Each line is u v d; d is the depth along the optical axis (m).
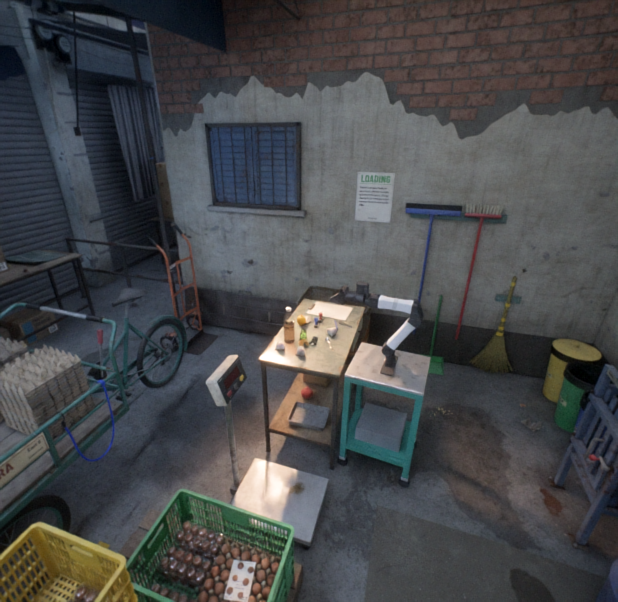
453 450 2.495
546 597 1.720
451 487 2.236
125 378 2.674
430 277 3.157
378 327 3.521
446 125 2.661
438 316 3.239
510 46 2.373
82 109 4.757
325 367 2.083
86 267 5.034
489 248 2.906
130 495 2.198
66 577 1.408
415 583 1.763
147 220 6.166
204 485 2.259
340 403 2.609
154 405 2.923
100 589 1.356
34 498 1.696
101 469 2.369
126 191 5.650
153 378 3.243
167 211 5.606
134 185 5.357
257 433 2.650
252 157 3.218
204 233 3.732
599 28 2.218
